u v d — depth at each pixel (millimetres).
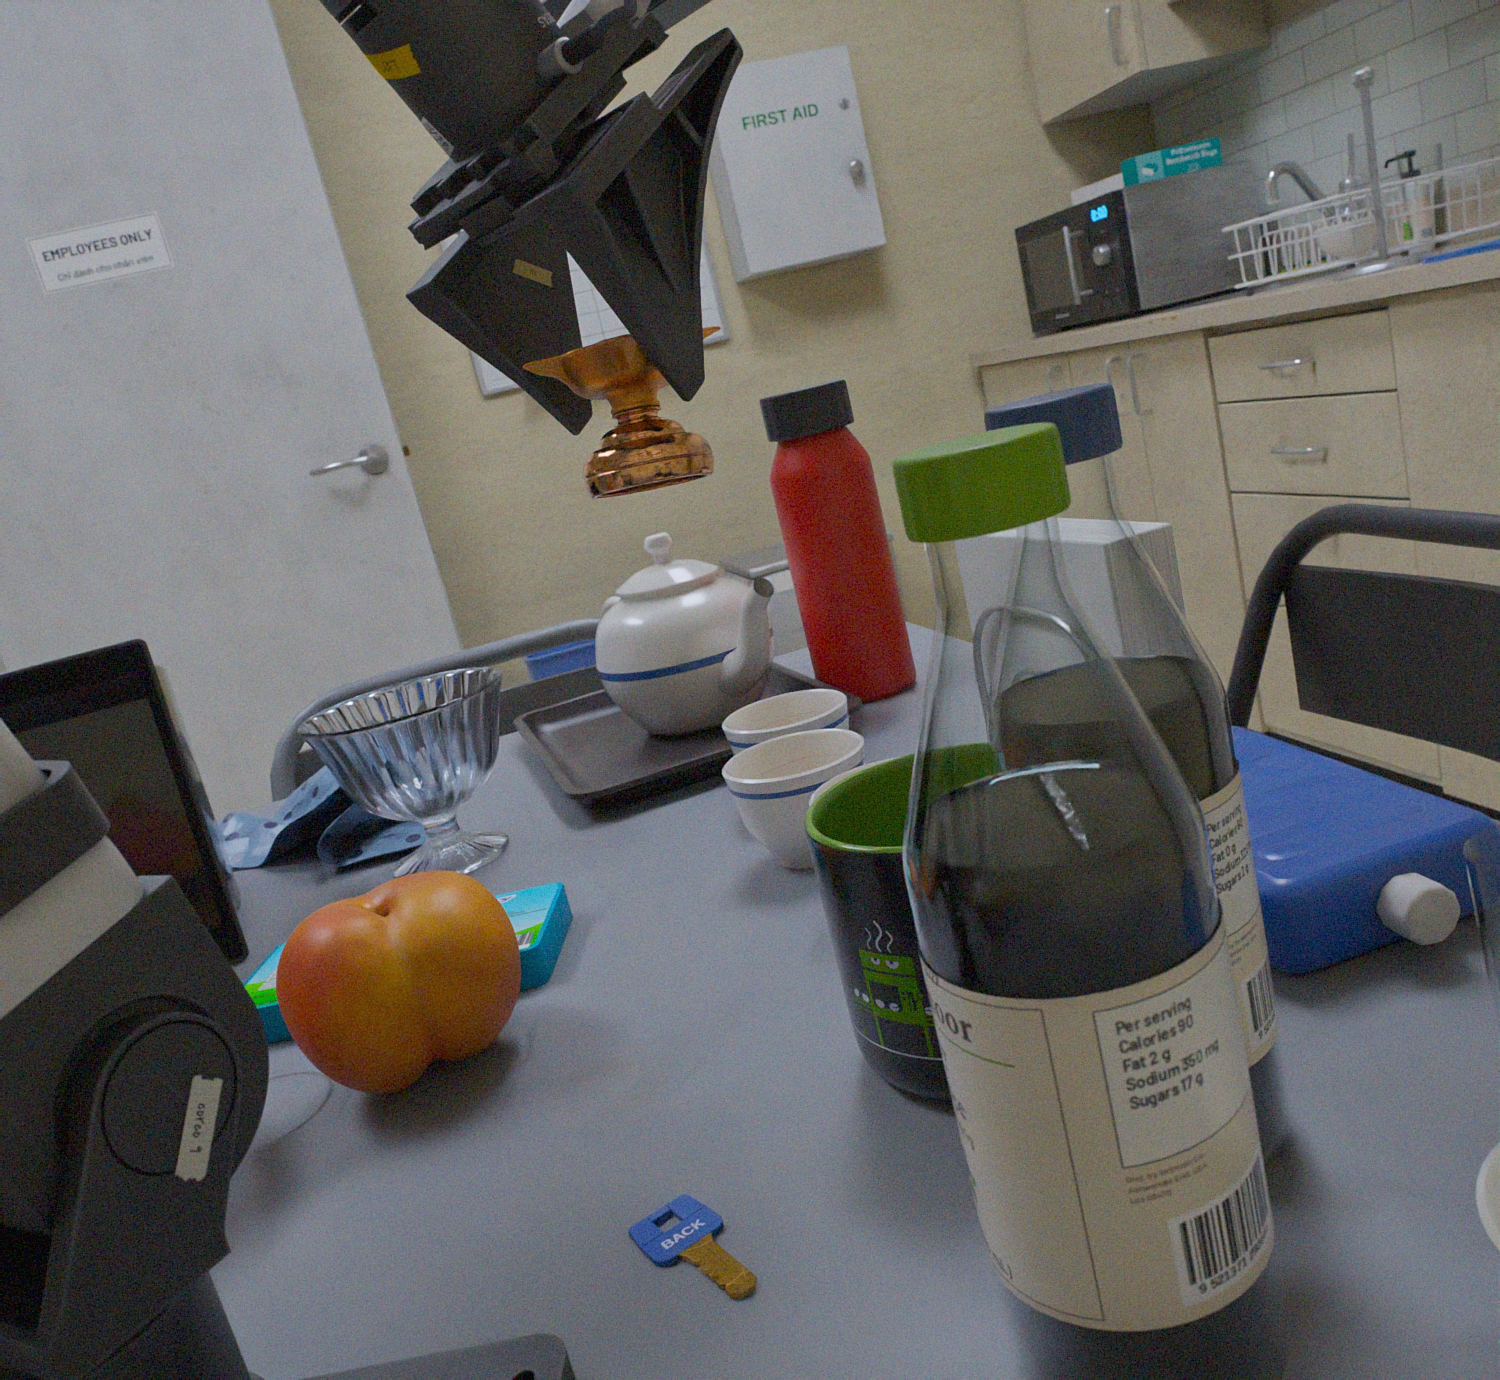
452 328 474
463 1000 470
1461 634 831
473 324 466
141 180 2536
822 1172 380
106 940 268
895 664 877
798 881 601
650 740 907
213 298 2600
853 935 393
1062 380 2773
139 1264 259
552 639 1228
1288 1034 392
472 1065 498
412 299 471
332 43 2691
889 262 3077
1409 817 439
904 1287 326
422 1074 501
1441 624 846
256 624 2738
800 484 844
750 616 823
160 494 2655
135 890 276
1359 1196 319
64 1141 259
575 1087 463
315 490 2706
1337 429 1993
